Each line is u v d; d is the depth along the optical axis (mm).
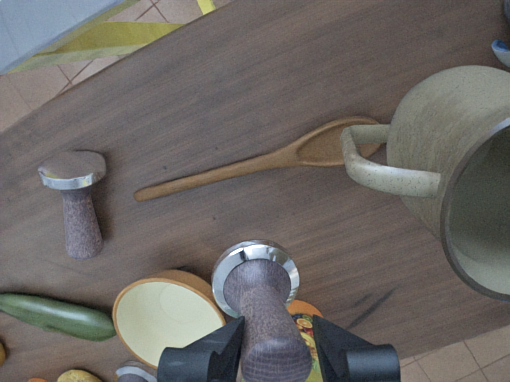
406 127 249
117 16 1300
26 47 334
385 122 339
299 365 199
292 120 349
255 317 222
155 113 362
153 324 420
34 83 1414
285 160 348
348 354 153
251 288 254
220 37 334
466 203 309
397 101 332
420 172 193
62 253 427
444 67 318
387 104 334
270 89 343
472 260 213
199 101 354
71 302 448
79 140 381
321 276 394
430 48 314
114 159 382
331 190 364
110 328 411
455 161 178
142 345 403
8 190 411
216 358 165
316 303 405
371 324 405
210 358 156
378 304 396
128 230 405
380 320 402
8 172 404
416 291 386
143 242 408
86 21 331
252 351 198
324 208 371
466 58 313
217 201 382
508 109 176
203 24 332
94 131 376
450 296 384
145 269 418
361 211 367
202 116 358
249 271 264
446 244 185
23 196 411
